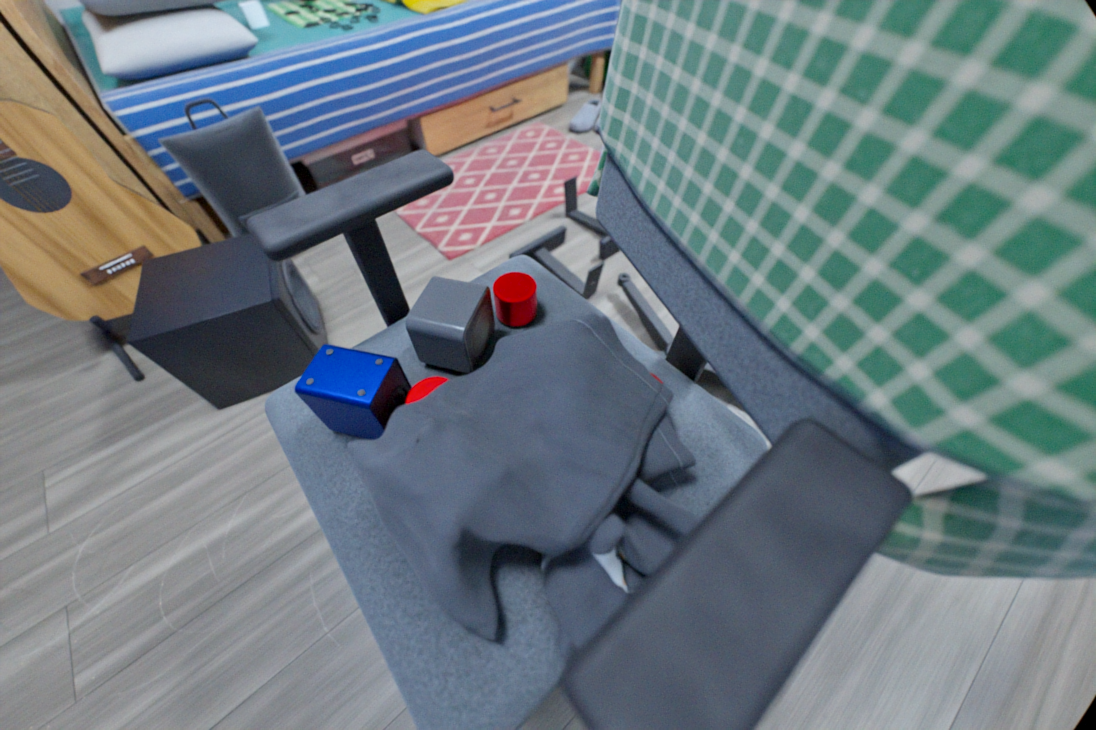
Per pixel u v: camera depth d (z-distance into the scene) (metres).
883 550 0.308
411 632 0.371
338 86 1.402
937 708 0.679
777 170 0.291
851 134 0.243
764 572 0.226
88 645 0.782
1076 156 0.170
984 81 0.190
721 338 0.388
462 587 0.338
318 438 0.493
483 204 1.586
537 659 0.356
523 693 0.345
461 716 0.336
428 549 0.344
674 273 0.433
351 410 0.421
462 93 1.695
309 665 0.744
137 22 1.190
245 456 0.997
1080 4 0.157
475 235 1.471
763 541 0.235
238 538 0.882
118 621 0.802
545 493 0.367
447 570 0.333
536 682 0.349
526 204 1.574
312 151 1.476
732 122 0.318
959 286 0.214
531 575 0.395
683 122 0.366
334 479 0.461
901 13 0.211
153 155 1.219
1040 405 0.193
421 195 0.500
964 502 0.254
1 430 1.073
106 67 1.139
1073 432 0.188
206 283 0.945
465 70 1.642
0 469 1.007
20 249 0.965
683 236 0.399
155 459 1.003
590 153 1.787
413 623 0.375
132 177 1.226
